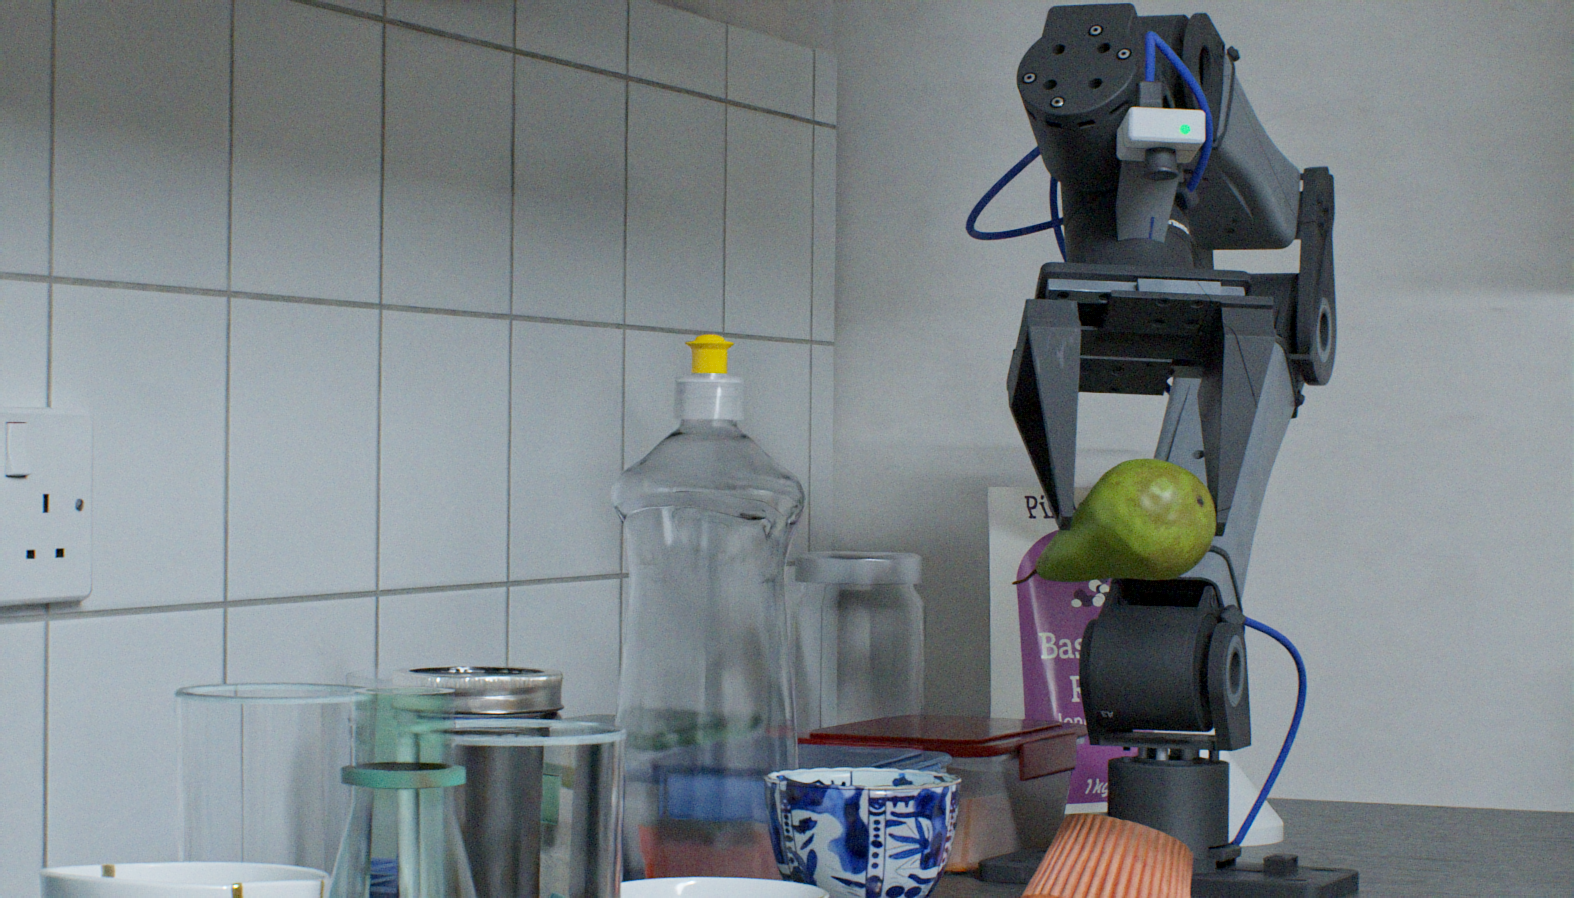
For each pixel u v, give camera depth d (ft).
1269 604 7.558
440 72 6.154
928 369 7.856
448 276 6.192
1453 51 7.404
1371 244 7.472
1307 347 6.409
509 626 6.430
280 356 5.659
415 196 6.075
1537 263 7.337
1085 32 5.515
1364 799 7.479
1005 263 7.786
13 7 4.960
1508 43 7.360
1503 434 7.365
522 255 6.460
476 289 6.292
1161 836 4.661
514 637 6.450
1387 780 7.460
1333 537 7.505
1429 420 7.425
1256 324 5.437
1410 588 7.441
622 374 6.871
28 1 4.994
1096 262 5.535
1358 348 7.483
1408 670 7.443
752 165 7.464
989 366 7.801
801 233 7.725
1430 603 7.425
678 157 7.106
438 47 6.146
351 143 5.865
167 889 3.330
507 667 4.848
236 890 3.348
